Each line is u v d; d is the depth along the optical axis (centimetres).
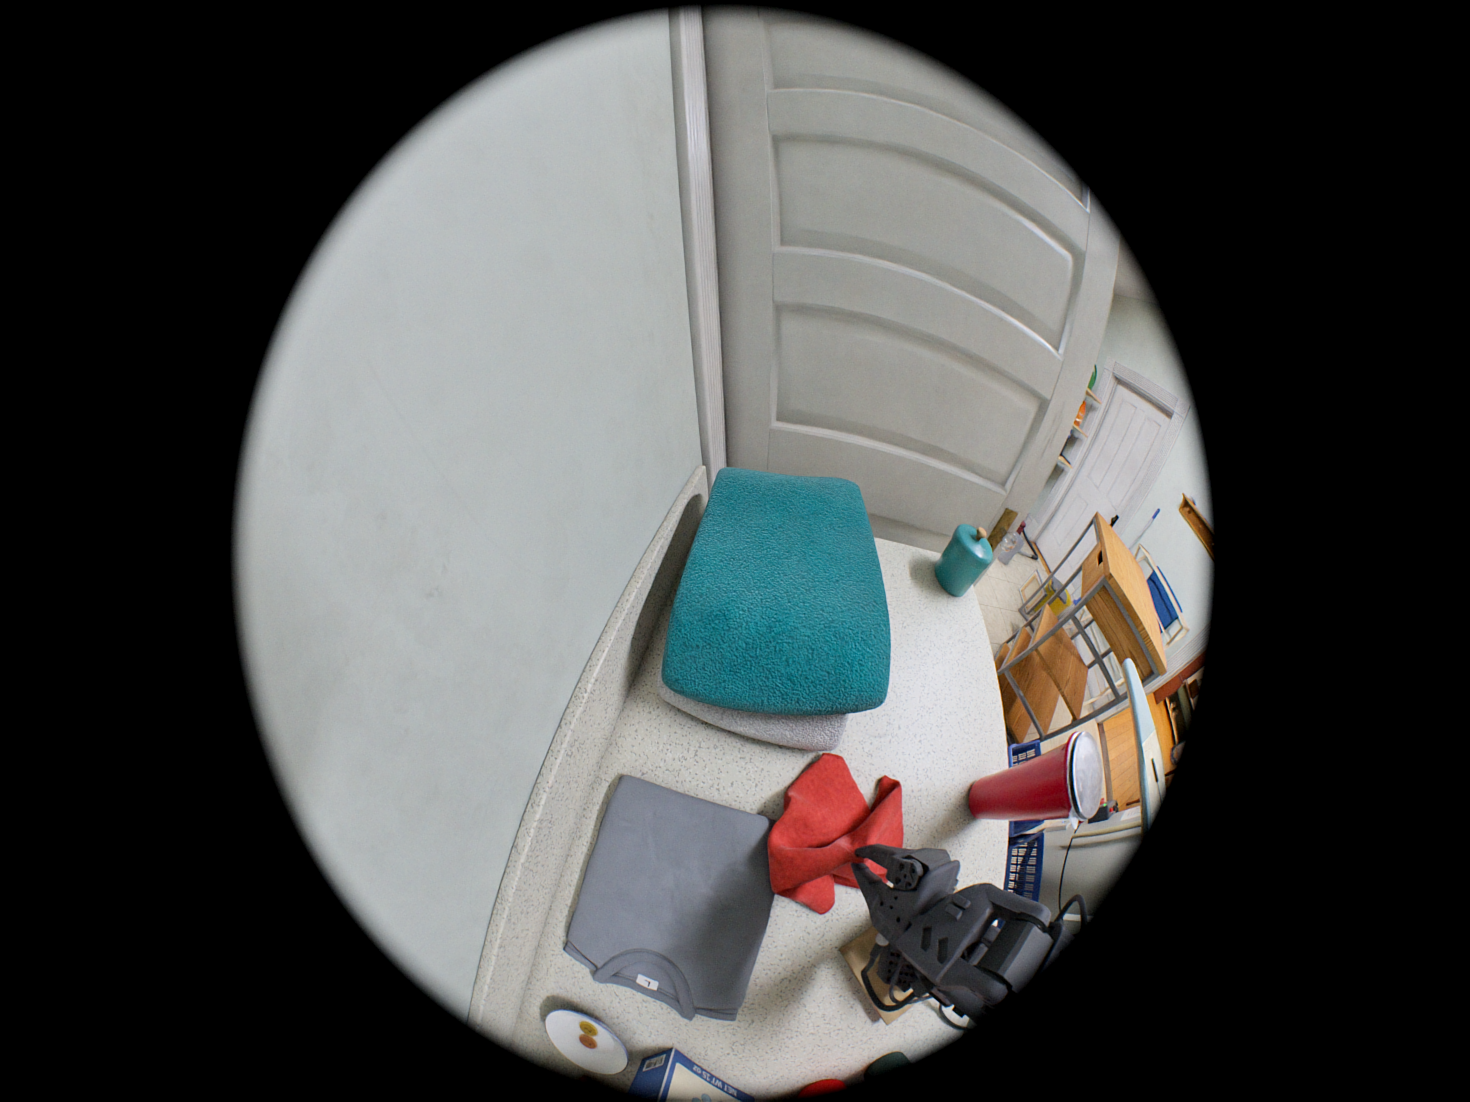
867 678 19.3
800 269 29.1
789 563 26.9
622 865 15.6
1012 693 77.3
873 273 25.1
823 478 35.3
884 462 48.6
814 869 12.6
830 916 11.3
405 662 6.4
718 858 16.8
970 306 20.1
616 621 27.2
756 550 28.2
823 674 20.2
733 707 21.4
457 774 8.2
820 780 21.3
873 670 19.4
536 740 16.6
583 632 23.5
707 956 8.8
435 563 8.7
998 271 12.5
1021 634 81.2
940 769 19.4
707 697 21.6
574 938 8.0
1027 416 25.2
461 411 8.6
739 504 32.1
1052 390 17.9
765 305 35.7
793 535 29.3
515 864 9.4
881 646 20.2
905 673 28.8
